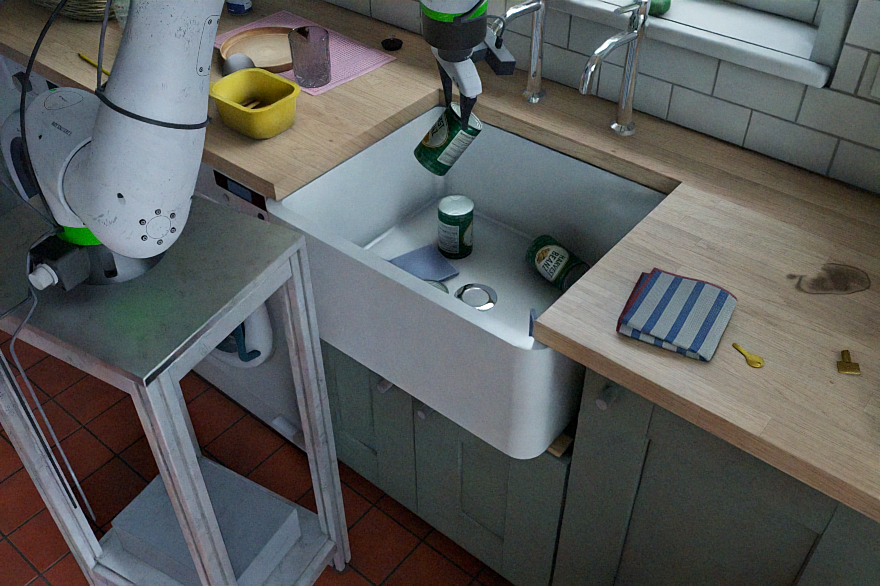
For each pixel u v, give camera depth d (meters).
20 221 1.309
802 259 1.265
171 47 0.901
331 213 1.590
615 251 1.284
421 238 1.746
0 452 2.142
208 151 1.517
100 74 0.939
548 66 1.685
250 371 2.066
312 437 1.573
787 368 1.096
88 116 1.049
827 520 1.055
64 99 1.081
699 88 1.495
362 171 1.610
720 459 1.123
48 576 1.878
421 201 1.817
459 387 1.340
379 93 1.671
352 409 1.780
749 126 1.471
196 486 1.240
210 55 0.946
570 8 1.550
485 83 1.699
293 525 1.732
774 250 1.282
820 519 1.062
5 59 2.026
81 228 1.138
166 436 1.134
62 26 1.927
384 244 1.732
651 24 1.463
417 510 1.823
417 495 1.789
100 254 1.177
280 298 1.341
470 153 1.730
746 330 1.151
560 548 1.511
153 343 1.102
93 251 1.164
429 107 1.690
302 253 1.288
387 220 1.746
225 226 1.294
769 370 1.094
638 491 1.287
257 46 1.816
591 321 1.167
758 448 1.022
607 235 1.604
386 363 1.451
